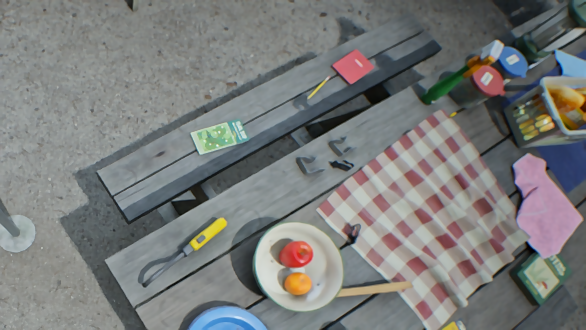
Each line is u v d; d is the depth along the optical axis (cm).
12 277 147.3
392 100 78.5
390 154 75.5
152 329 69.4
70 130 158.8
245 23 169.6
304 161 75.6
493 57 60.3
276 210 73.6
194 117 160.1
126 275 71.2
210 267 71.5
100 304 145.4
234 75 164.1
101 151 157.0
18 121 159.7
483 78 72.4
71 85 162.9
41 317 144.5
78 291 146.3
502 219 72.3
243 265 71.6
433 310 70.0
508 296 70.6
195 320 66.7
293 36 168.5
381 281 71.1
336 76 114.9
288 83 114.0
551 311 101.0
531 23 83.8
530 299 69.9
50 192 153.7
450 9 173.2
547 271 69.8
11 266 148.1
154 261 71.7
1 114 160.3
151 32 168.3
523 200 74.2
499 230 73.0
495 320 69.7
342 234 72.6
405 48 117.2
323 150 76.1
